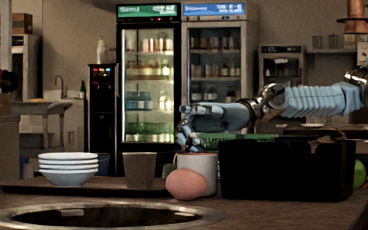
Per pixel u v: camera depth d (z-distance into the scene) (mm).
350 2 6376
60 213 1702
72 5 11060
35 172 11591
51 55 11136
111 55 10546
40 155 2026
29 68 10906
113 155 10328
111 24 10946
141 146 10163
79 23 11043
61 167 1994
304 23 10400
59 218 1718
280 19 10464
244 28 9865
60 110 7440
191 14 10003
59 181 2014
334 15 10317
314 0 10367
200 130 2091
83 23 11030
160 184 2122
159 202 1801
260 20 10520
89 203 1759
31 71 10961
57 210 1715
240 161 1849
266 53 10088
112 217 1748
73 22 11061
